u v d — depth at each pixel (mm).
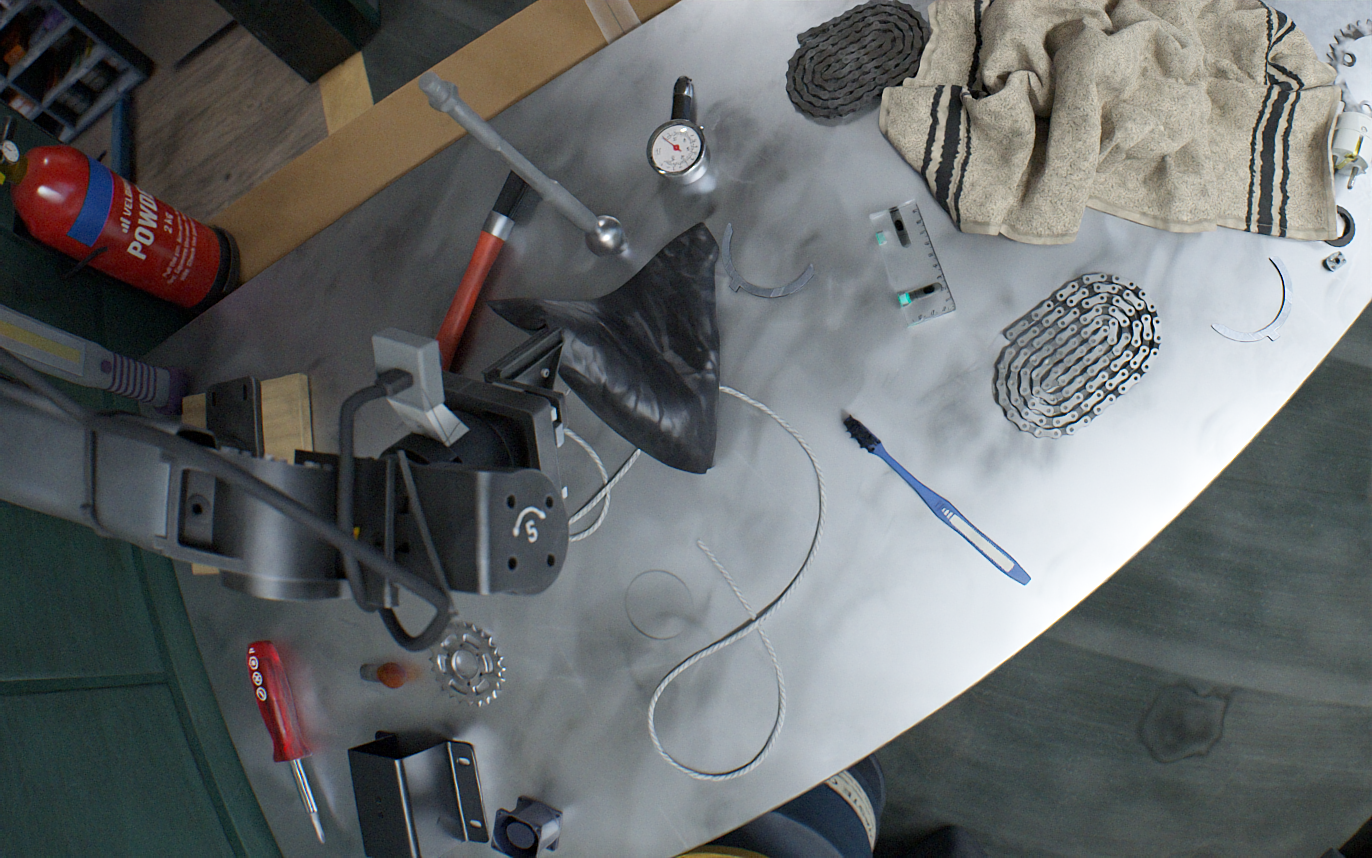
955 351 545
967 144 631
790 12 736
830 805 653
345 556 211
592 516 474
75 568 292
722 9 743
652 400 477
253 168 1580
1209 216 575
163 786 219
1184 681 929
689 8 746
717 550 462
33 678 190
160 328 592
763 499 484
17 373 157
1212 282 559
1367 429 1146
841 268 588
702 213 620
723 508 480
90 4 1395
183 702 298
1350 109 634
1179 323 543
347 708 355
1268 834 720
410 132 809
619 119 676
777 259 595
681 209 623
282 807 282
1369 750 780
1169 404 507
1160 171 600
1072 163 570
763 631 424
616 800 341
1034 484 482
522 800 331
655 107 682
